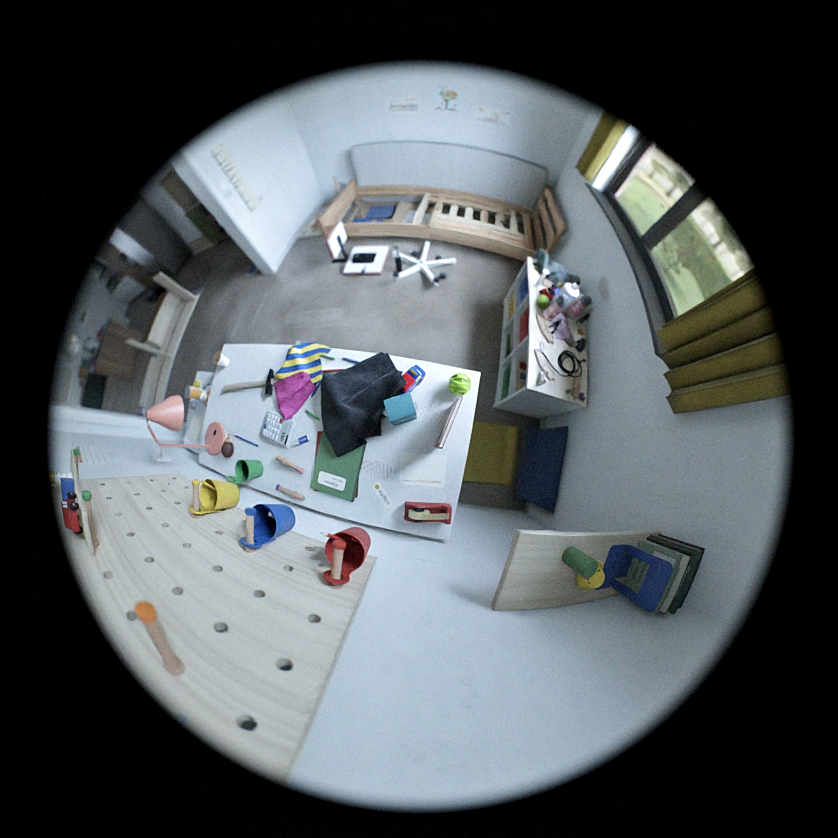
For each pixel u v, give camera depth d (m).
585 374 0.927
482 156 0.846
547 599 0.359
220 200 0.497
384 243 1.521
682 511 0.324
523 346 1.075
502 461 1.402
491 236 1.321
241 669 0.091
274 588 0.252
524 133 0.485
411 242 1.521
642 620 0.218
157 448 0.643
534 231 1.398
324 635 0.198
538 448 1.231
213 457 0.721
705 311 0.188
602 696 0.087
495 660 0.222
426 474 0.721
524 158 0.774
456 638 0.277
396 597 0.380
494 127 0.513
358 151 0.858
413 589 0.420
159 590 0.103
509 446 1.394
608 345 0.778
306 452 0.724
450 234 1.318
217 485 0.383
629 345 0.634
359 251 1.462
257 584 0.242
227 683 0.063
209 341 1.477
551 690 0.137
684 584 0.184
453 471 0.722
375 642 0.245
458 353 1.460
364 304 1.481
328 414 0.689
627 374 0.658
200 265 1.560
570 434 1.067
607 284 0.718
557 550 0.366
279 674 0.111
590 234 0.743
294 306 1.485
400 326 1.470
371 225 1.293
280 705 0.072
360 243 1.523
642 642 0.155
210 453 0.708
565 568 0.363
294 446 0.725
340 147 0.812
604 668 0.141
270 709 0.062
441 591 0.427
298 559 0.360
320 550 0.424
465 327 1.471
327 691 0.131
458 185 1.253
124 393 1.461
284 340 1.468
